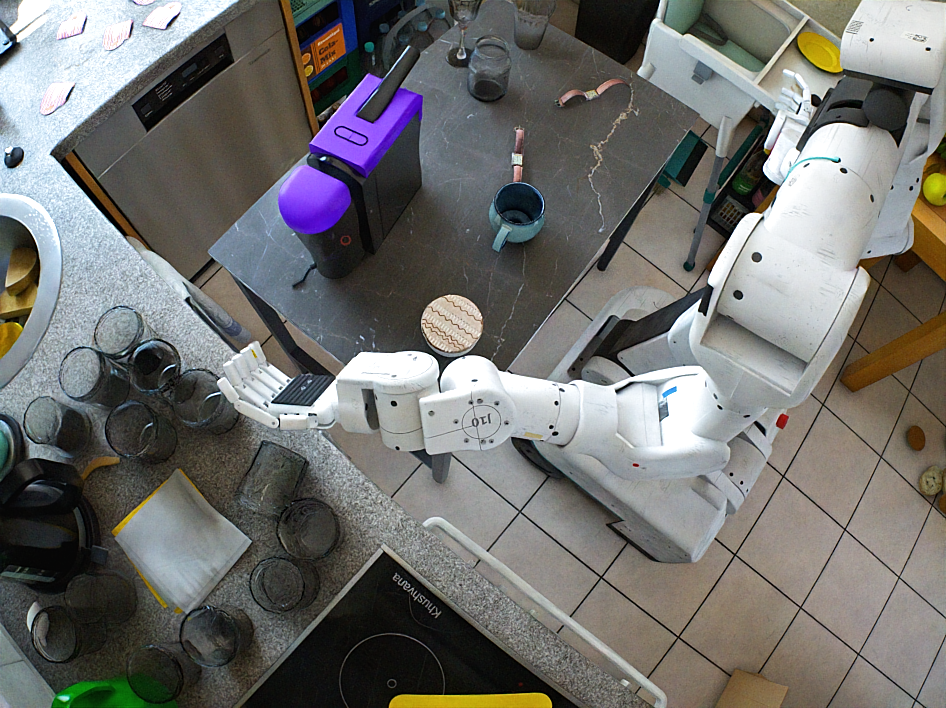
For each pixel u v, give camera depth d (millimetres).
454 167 1153
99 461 824
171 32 1139
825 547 1673
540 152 1177
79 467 826
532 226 1027
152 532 796
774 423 1436
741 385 588
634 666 1540
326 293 1049
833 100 563
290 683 742
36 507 676
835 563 1655
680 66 1469
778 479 1745
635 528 1443
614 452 731
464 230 1106
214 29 1176
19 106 1063
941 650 1552
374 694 745
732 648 1561
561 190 1148
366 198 909
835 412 1829
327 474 853
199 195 1550
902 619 1589
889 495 1737
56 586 747
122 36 1130
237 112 1456
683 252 1997
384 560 812
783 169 1049
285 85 1537
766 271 506
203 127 1390
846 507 1719
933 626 1580
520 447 1671
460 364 732
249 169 1659
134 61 1108
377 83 903
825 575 1641
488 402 669
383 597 794
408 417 685
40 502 693
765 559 1657
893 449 1793
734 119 1477
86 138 1101
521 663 770
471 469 1715
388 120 878
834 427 1811
